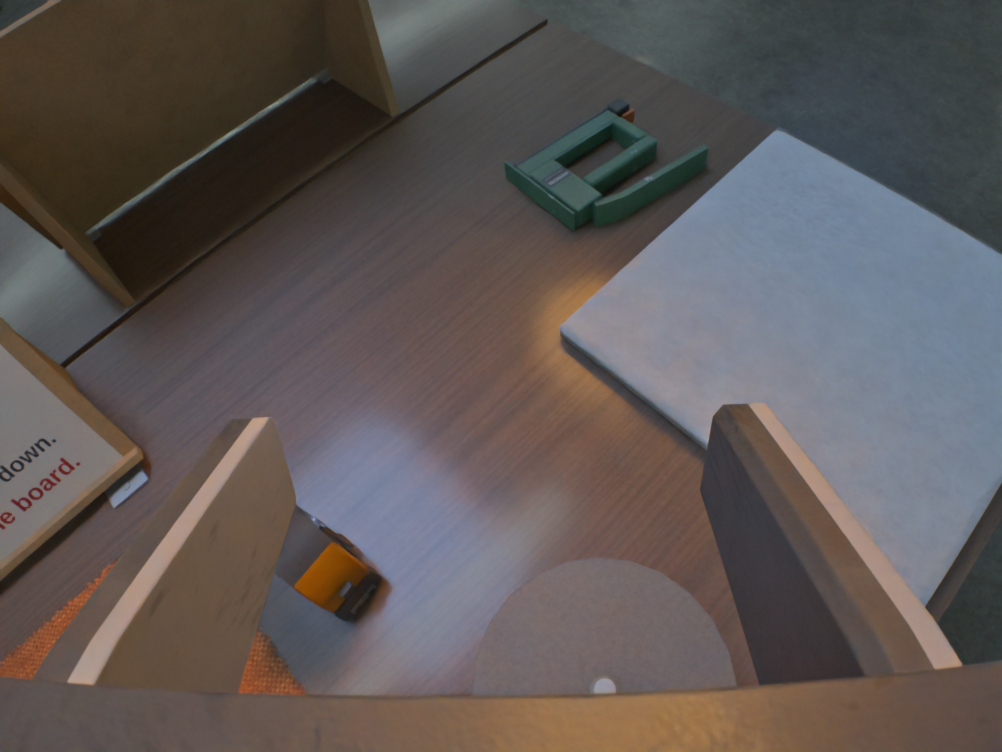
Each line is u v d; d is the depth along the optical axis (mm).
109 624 62
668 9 2254
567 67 777
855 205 595
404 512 511
